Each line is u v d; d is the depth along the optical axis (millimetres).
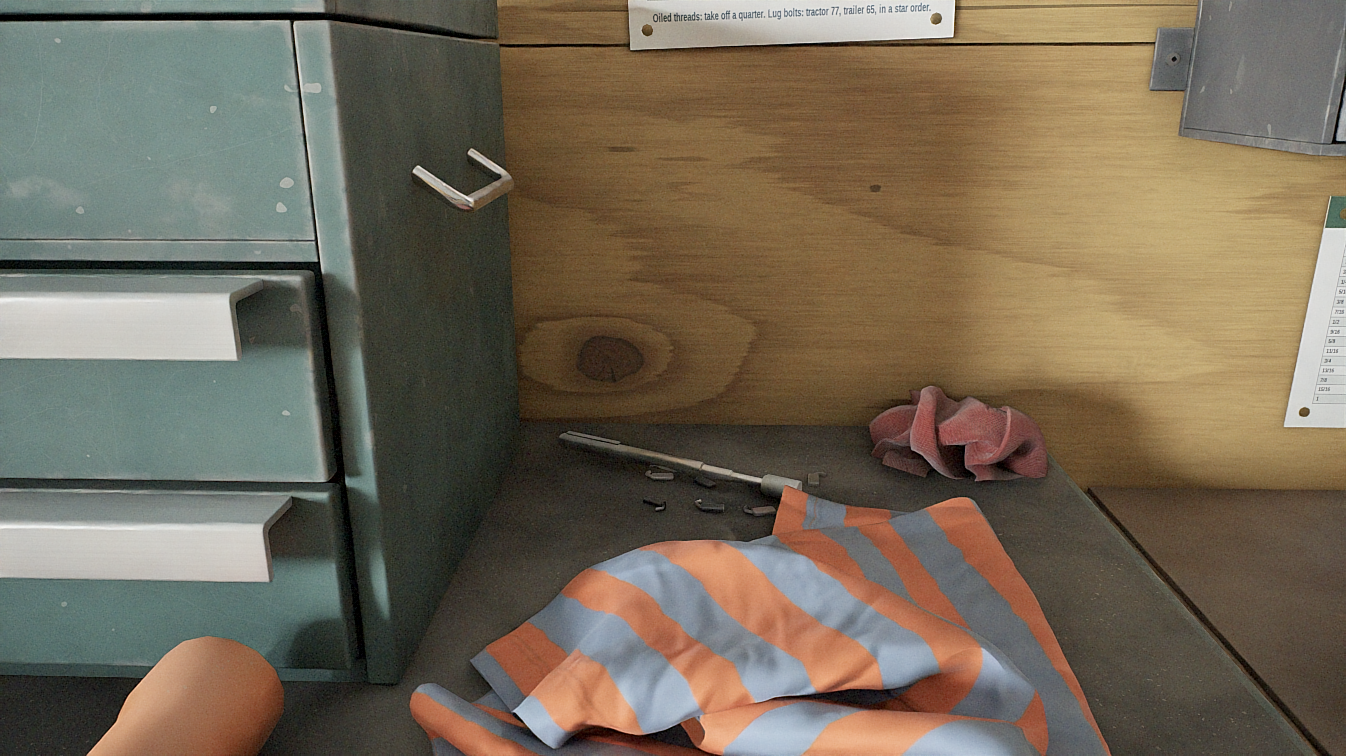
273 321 352
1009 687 357
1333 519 674
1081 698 382
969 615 452
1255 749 372
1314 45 504
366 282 366
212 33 332
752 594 408
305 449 367
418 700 361
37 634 397
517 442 660
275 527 378
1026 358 704
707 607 402
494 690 400
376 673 409
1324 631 540
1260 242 673
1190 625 455
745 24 638
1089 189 666
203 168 346
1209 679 415
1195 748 373
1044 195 668
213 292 326
